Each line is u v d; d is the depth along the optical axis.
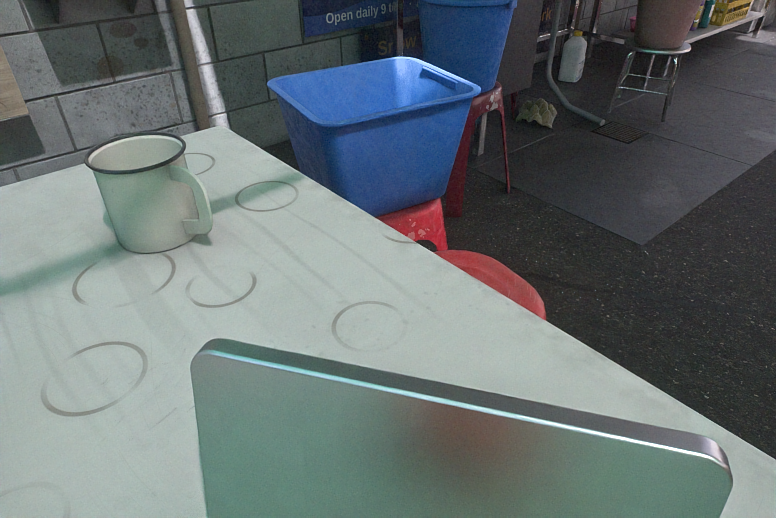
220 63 2.178
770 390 1.317
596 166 2.309
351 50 2.561
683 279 1.675
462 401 0.182
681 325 1.506
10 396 0.378
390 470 0.201
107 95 1.958
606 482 0.177
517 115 2.794
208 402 0.212
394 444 0.195
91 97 1.927
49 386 0.385
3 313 0.449
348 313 0.447
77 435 0.351
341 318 0.442
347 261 0.506
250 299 0.462
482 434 0.183
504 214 1.997
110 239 0.539
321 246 0.527
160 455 0.339
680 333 1.480
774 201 2.061
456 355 0.407
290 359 0.199
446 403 0.182
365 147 0.988
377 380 0.190
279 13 2.245
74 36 1.812
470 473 0.191
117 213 0.493
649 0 2.467
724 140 2.521
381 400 0.189
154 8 1.937
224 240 0.536
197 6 2.029
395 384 0.188
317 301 0.459
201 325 0.436
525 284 0.940
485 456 0.186
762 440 1.202
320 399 0.196
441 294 0.466
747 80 3.232
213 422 0.216
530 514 0.191
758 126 2.655
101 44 1.876
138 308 0.453
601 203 2.053
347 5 2.418
